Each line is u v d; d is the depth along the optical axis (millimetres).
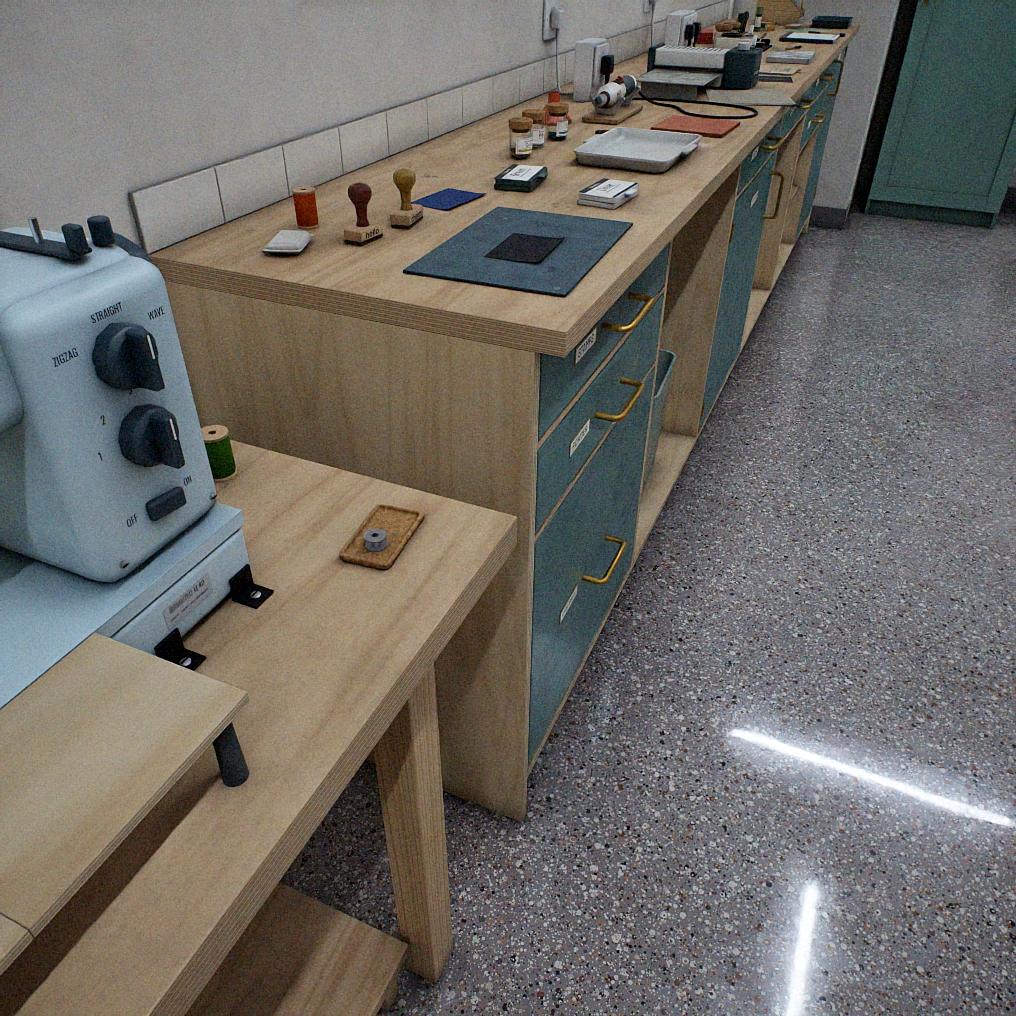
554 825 1385
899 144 4092
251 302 1012
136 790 452
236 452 883
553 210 1216
